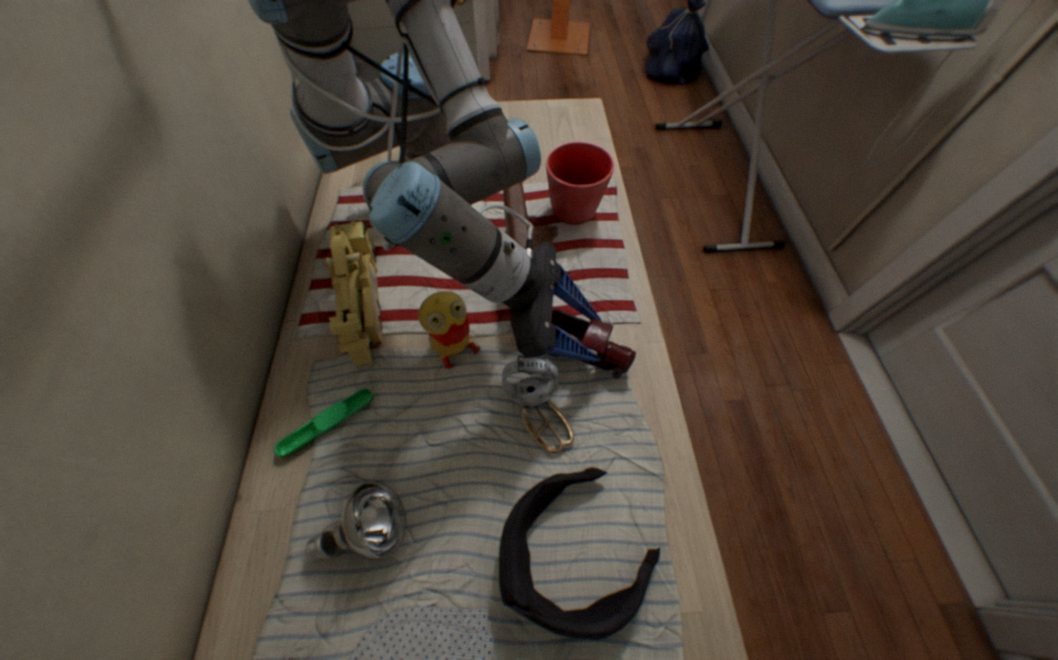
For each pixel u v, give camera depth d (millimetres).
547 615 392
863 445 1371
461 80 399
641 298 634
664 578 450
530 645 421
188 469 426
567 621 395
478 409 544
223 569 453
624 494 493
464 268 357
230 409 494
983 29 974
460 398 551
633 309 622
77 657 312
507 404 548
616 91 2363
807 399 1449
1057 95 936
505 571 409
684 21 2178
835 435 1387
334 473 502
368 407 544
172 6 437
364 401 546
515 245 389
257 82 585
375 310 577
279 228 622
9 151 285
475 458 513
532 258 447
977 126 1097
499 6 2854
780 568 1193
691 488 498
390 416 538
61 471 307
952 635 1118
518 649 419
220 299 487
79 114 334
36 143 302
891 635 1117
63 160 320
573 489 495
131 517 361
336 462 509
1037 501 1077
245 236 540
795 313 1626
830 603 1152
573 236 694
